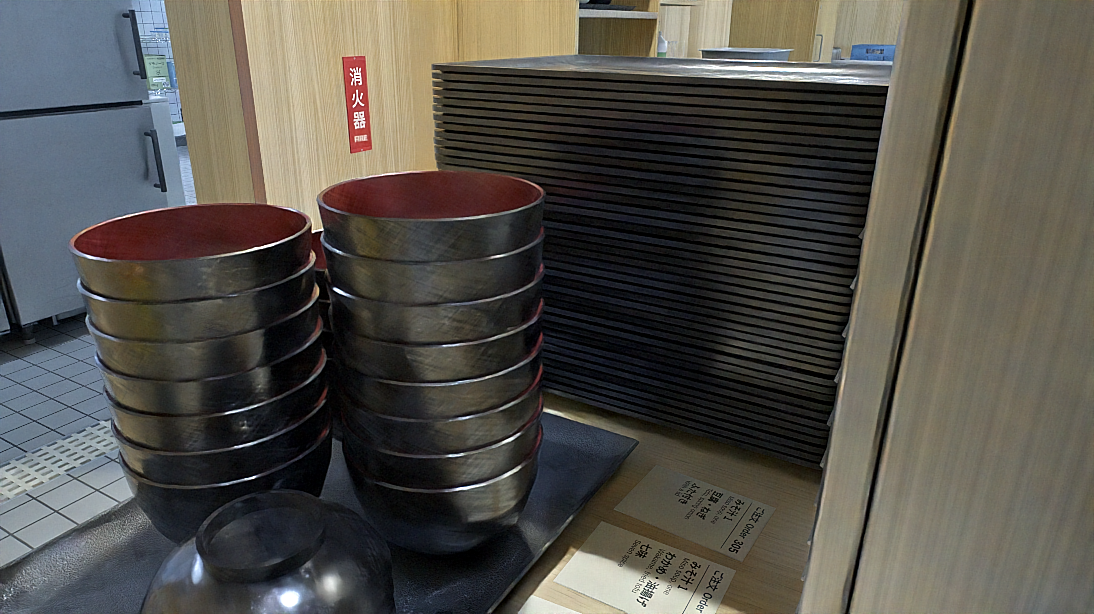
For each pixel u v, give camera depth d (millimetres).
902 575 187
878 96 400
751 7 4250
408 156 2103
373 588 306
